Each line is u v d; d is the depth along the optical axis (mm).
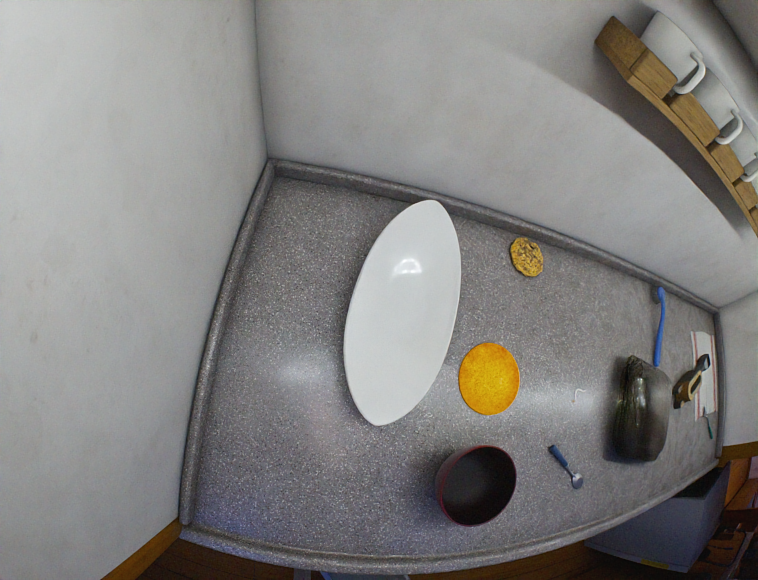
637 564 802
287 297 460
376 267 466
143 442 228
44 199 96
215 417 382
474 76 307
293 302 459
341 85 354
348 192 541
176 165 230
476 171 464
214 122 275
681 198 350
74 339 137
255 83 344
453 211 551
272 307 451
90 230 142
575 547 1111
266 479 365
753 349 442
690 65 121
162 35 140
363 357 407
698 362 569
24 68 50
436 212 491
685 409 515
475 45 267
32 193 86
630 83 171
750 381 422
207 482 346
